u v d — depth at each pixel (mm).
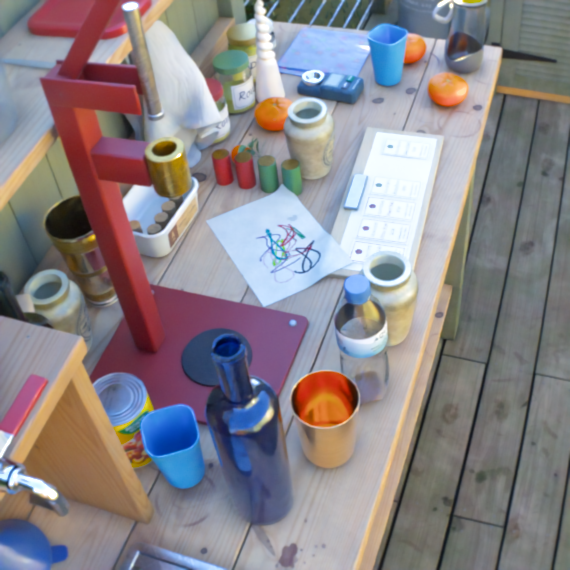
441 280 1137
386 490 1619
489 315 2168
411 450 1920
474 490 1831
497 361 2065
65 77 762
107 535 922
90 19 699
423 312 1098
